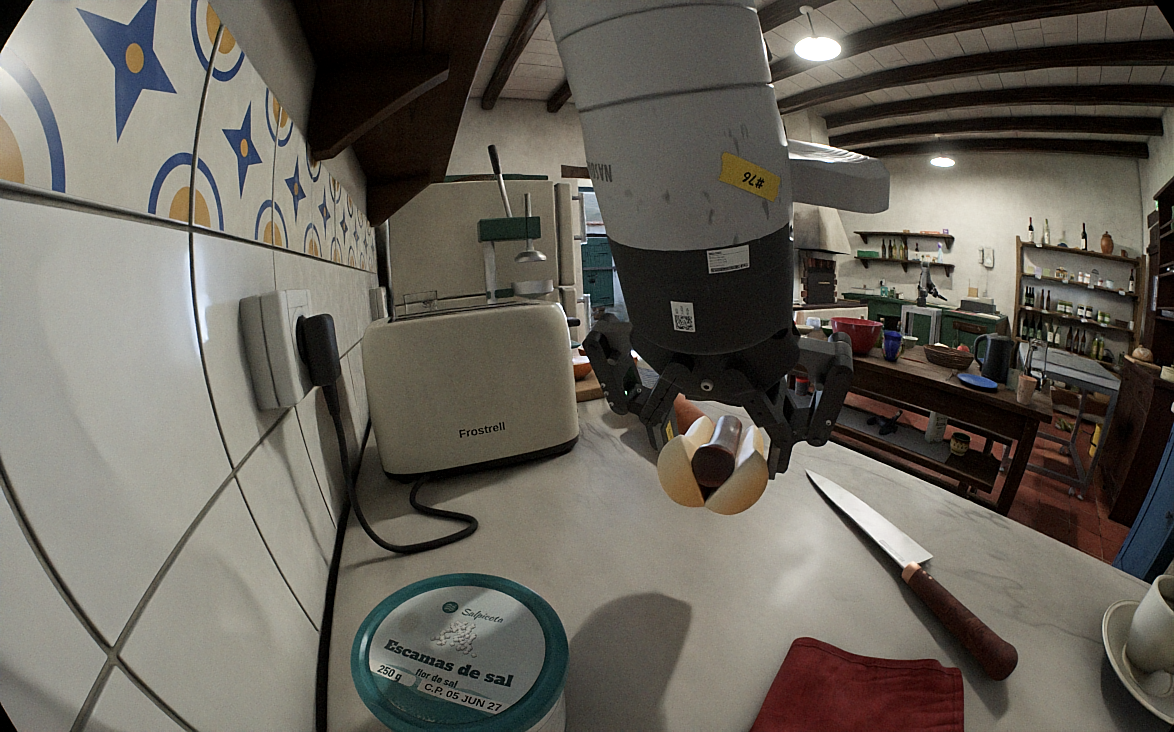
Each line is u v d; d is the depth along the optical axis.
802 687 0.144
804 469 0.404
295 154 0.259
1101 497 0.772
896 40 1.144
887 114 2.194
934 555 0.219
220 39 0.079
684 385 0.183
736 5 0.065
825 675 0.146
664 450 0.200
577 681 0.181
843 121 2.642
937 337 2.559
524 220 1.016
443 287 1.099
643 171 0.101
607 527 0.340
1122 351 1.085
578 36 0.080
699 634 0.211
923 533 0.250
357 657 0.111
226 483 0.139
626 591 0.259
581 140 3.229
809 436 0.178
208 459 0.123
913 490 0.317
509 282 1.183
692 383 0.192
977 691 0.090
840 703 0.124
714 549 0.296
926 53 1.220
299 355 0.220
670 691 0.169
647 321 0.147
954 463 1.030
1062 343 1.878
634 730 0.145
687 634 0.212
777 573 0.255
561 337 0.461
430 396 0.399
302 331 0.222
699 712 0.152
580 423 0.591
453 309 0.507
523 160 3.070
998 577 0.162
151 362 0.085
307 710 0.118
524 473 0.445
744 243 0.110
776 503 0.348
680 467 0.188
